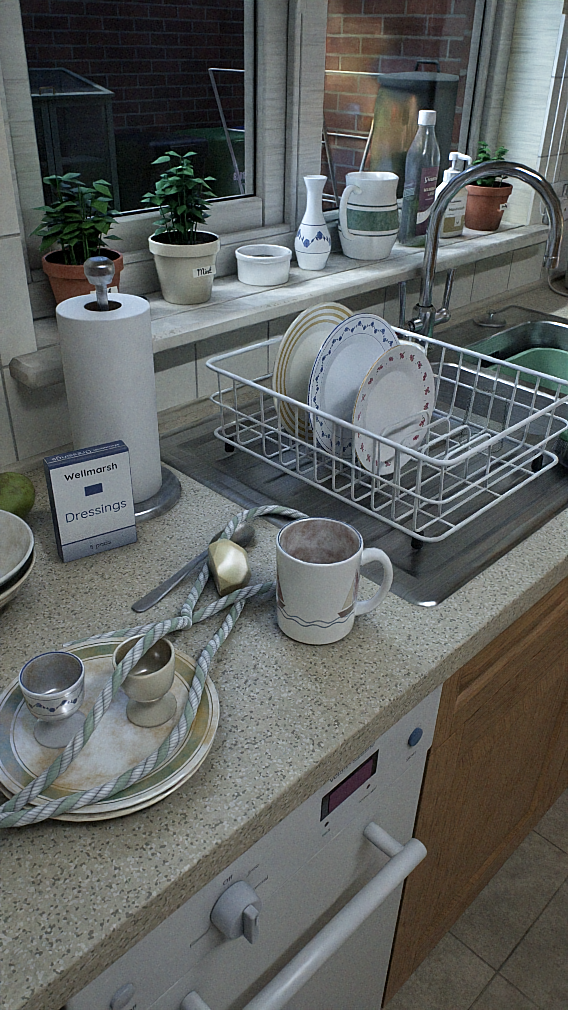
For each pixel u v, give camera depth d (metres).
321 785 0.627
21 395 0.956
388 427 0.908
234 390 0.977
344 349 0.939
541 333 1.590
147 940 0.551
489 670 0.900
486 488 0.941
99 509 0.815
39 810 0.525
